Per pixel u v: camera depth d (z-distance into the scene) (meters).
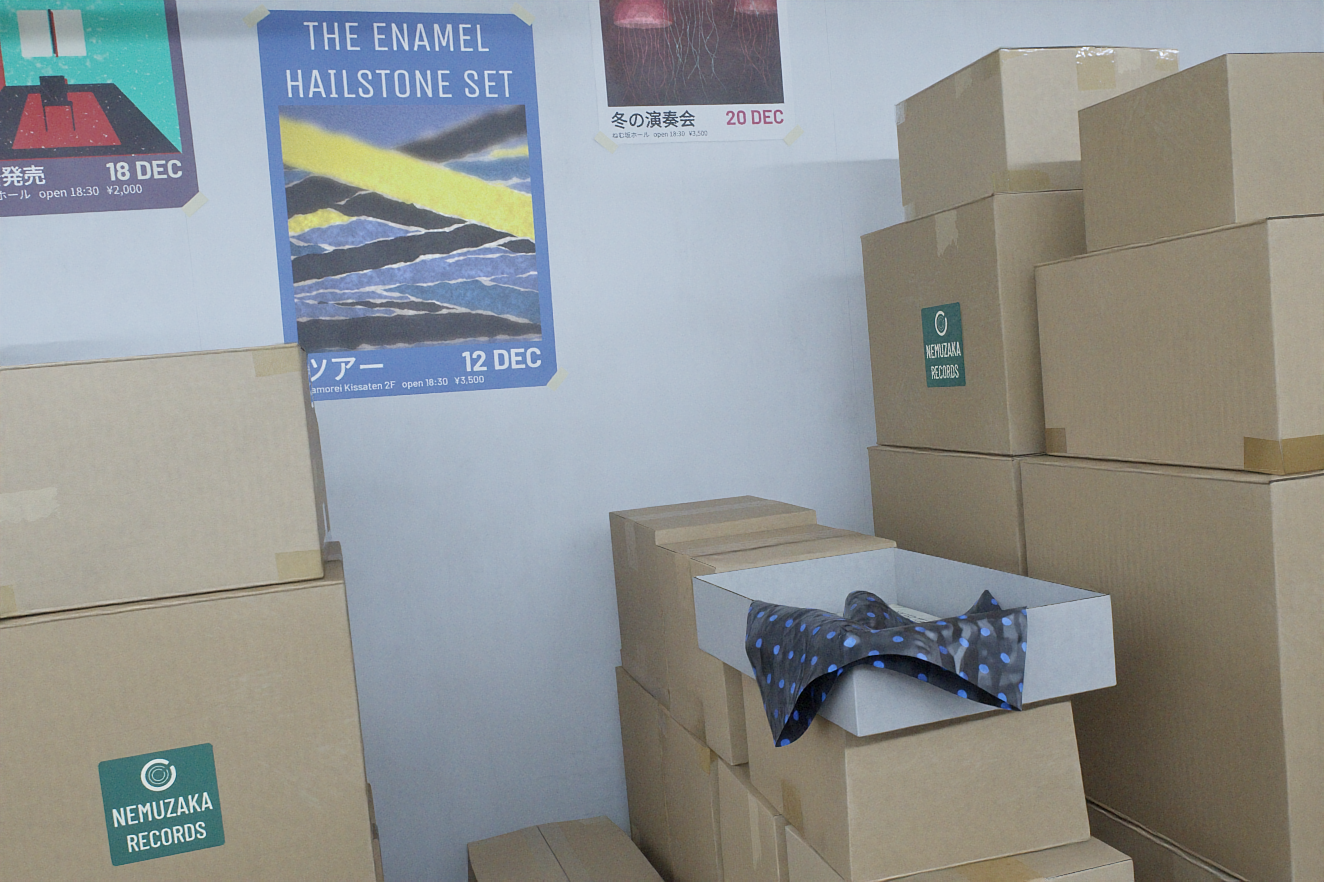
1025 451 1.275
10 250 1.497
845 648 0.827
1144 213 1.083
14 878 1.035
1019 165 1.303
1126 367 1.100
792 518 1.406
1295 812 0.930
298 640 1.090
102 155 1.519
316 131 1.587
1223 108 0.978
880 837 0.886
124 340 1.536
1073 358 1.179
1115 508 1.097
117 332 1.533
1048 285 1.208
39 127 1.499
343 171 1.598
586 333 1.697
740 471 1.767
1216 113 0.986
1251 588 0.941
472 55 1.637
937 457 1.421
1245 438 0.960
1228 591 0.966
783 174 1.766
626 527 1.494
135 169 1.530
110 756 1.052
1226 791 0.994
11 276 1.498
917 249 1.428
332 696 1.100
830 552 1.201
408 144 1.619
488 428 1.665
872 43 1.796
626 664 1.578
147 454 1.065
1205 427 1.005
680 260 1.729
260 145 1.570
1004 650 0.840
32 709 1.032
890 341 1.525
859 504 1.821
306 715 1.094
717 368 1.751
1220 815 1.004
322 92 1.587
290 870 1.096
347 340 1.609
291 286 1.587
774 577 1.168
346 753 1.106
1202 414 1.007
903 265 1.467
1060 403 1.209
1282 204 0.990
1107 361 1.127
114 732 1.051
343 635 1.101
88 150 1.515
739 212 1.750
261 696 1.083
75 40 1.505
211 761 1.072
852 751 0.883
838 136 1.787
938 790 0.896
